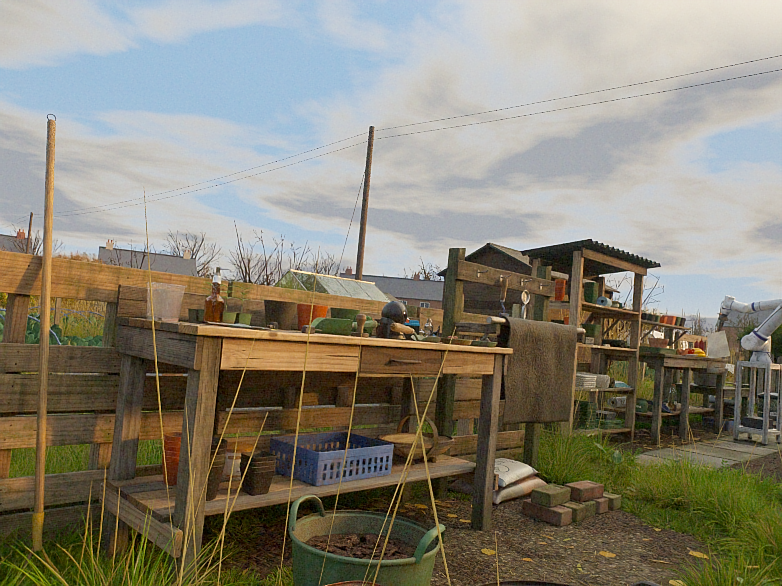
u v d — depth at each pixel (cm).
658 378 561.2
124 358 206.6
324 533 173.1
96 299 209.3
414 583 146.9
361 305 295.7
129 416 204.4
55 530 201.7
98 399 210.4
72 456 322.9
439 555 231.2
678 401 732.4
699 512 309.1
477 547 243.5
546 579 216.5
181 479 170.2
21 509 204.3
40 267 197.0
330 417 283.5
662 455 501.4
